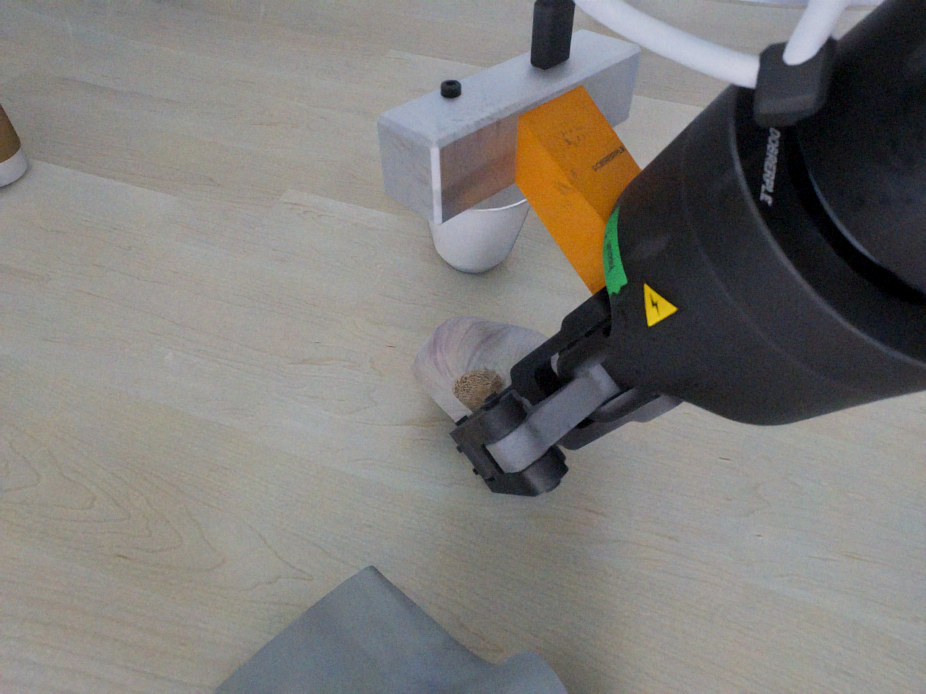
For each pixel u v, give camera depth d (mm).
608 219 163
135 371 299
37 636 223
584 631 227
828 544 252
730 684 218
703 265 117
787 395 124
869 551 252
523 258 361
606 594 236
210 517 252
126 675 215
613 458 275
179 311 326
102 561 239
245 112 458
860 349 105
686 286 122
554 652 223
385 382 299
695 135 124
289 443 276
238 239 365
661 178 131
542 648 223
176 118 450
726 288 115
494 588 237
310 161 419
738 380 126
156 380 296
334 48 530
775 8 604
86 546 243
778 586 241
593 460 274
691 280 121
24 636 224
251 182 402
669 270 125
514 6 598
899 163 92
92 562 239
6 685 215
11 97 458
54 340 311
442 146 149
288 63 510
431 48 535
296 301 333
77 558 240
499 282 347
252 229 371
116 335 314
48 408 284
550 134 166
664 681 218
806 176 119
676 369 135
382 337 318
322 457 271
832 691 220
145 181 399
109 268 346
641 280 133
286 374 301
